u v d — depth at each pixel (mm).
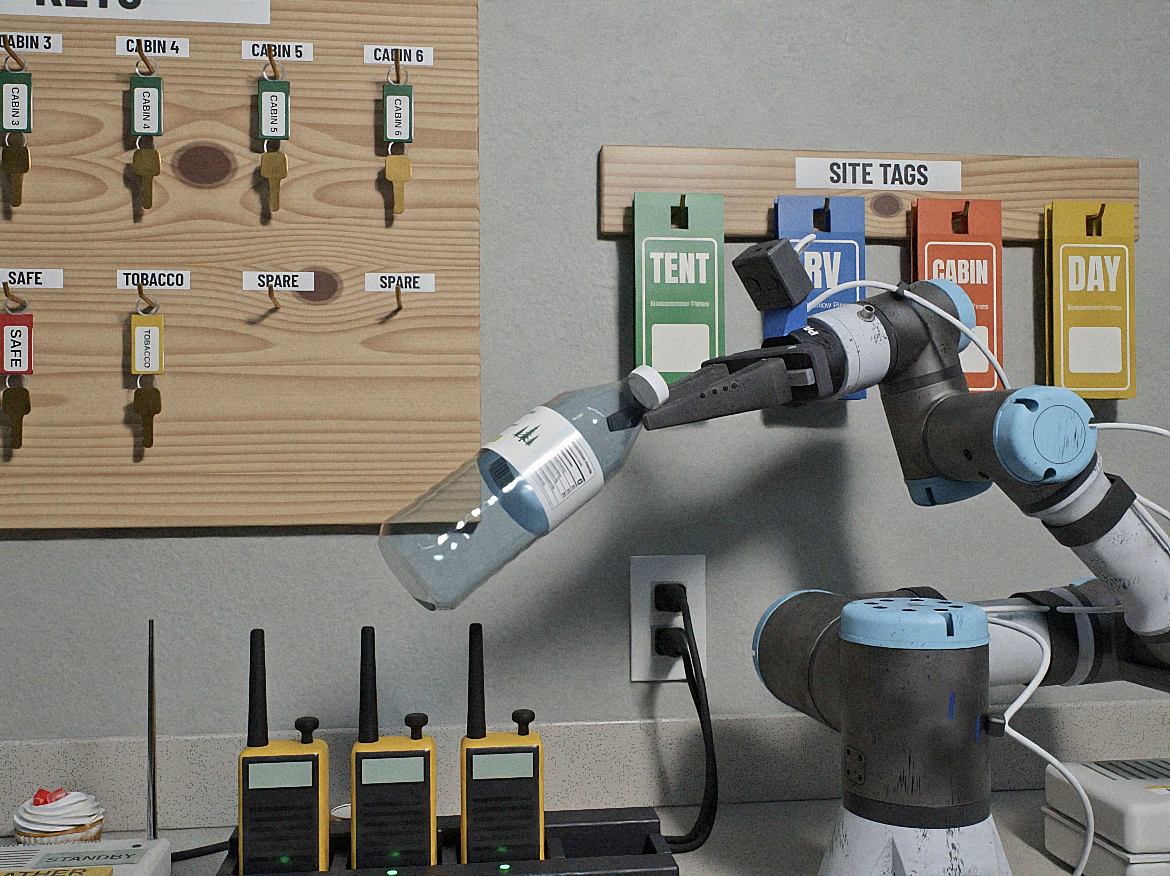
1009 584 1102
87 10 983
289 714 1018
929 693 680
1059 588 879
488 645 1040
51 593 994
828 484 1081
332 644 1023
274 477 999
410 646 1032
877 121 1091
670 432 1063
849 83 1088
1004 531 1102
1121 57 1122
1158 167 1126
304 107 1006
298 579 1020
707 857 915
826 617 791
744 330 1073
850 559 1083
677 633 1023
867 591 1085
